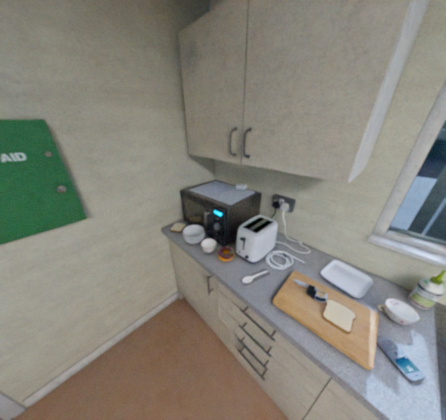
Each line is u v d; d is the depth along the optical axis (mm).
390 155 737
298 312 726
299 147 694
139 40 917
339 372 568
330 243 1046
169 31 997
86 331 1247
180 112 1198
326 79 564
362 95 516
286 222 1222
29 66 702
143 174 1162
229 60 789
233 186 1365
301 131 669
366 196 843
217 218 1076
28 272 913
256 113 779
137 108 1012
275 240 1104
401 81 651
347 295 817
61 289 1047
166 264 1570
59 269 1006
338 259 1029
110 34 833
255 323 815
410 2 408
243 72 760
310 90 605
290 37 597
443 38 561
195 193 1245
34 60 706
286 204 1112
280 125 720
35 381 1117
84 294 1151
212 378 1244
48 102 768
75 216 851
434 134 655
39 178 721
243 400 1143
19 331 970
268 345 870
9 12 633
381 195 801
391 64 476
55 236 942
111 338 1407
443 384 535
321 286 838
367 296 810
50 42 719
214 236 1172
